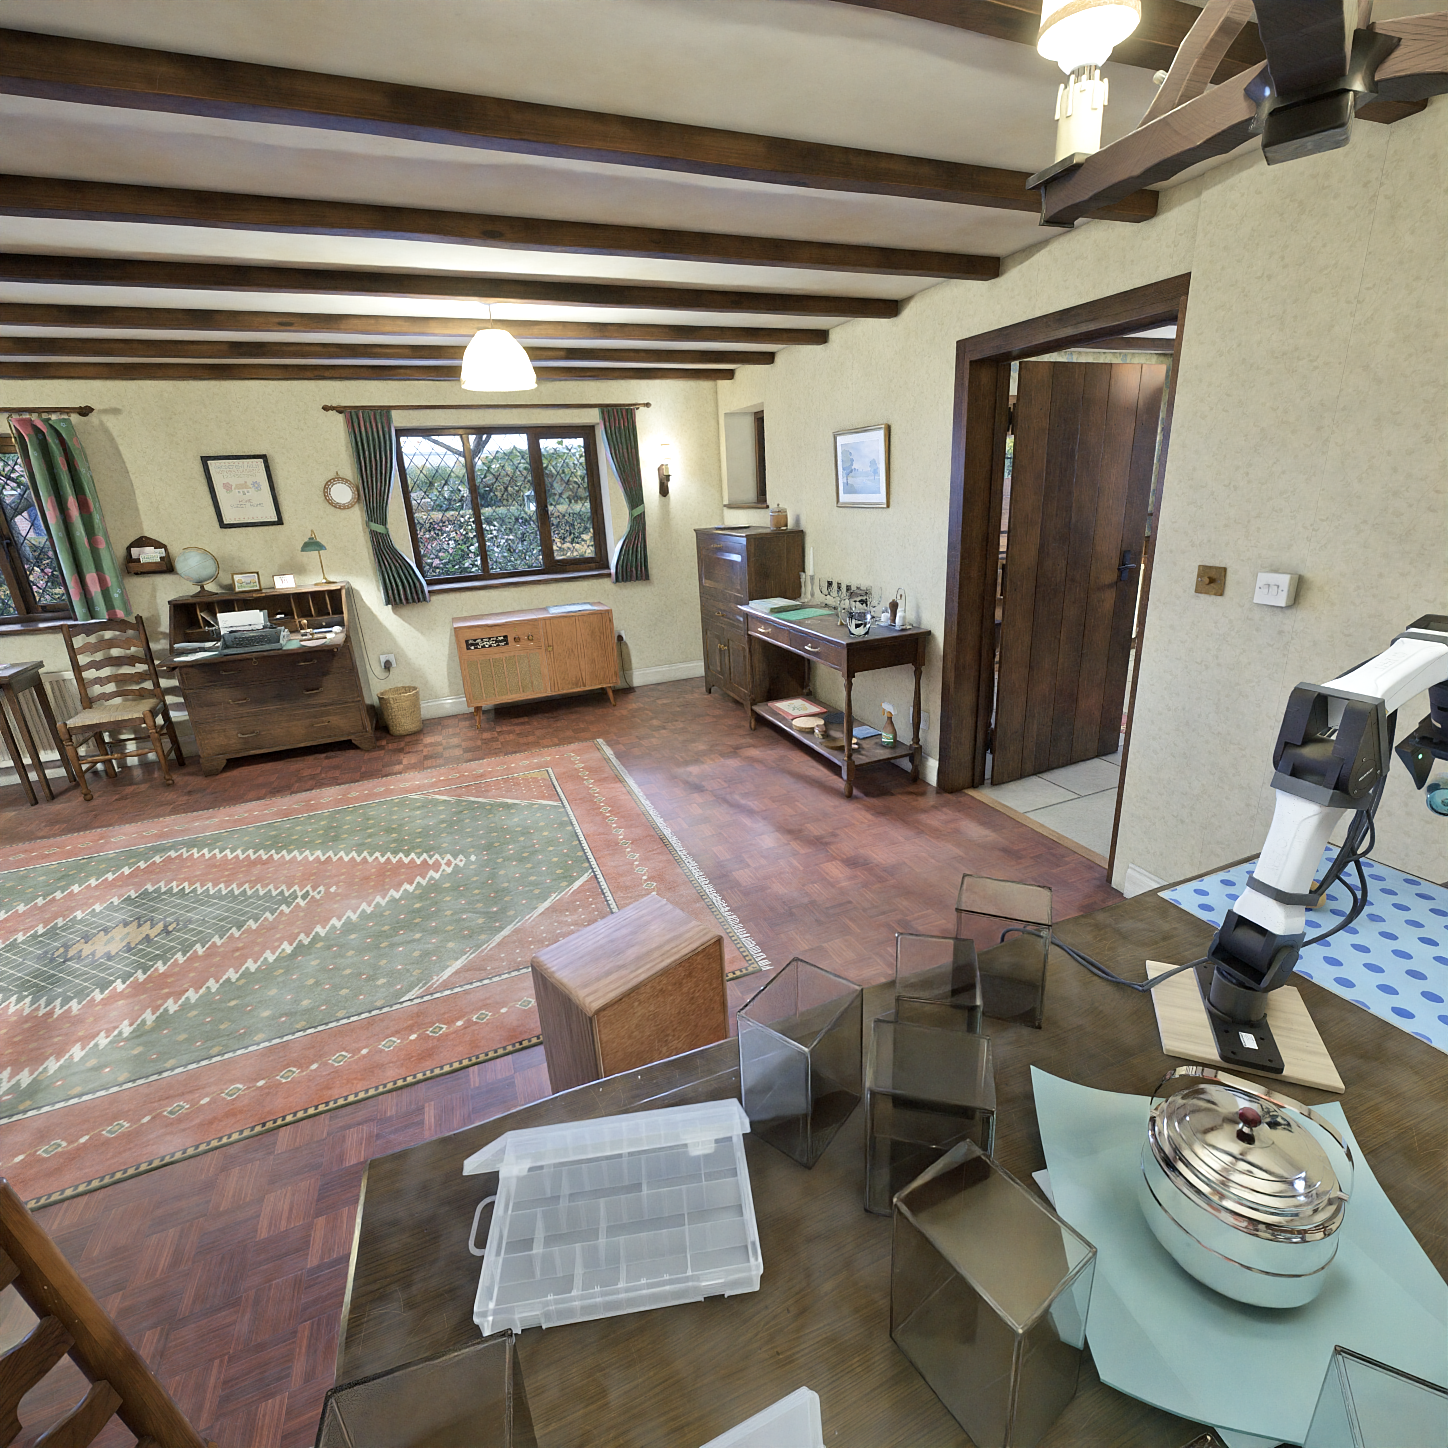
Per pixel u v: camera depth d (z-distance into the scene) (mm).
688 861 2994
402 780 4003
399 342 3571
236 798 3888
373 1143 1757
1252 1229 618
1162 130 576
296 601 4524
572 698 5427
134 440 4084
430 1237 765
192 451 4200
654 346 4015
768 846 3083
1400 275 1607
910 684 3659
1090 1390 611
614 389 5026
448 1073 1958
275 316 2887
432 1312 695
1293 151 507
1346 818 1881
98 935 2678
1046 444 3111
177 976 2419
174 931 2679
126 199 1706
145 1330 1381
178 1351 1344
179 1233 1563
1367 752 855
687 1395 621
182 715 4530
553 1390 630
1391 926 1181
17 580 4248
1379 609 1742
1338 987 1053
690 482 5415
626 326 3414
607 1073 1582
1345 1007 1015
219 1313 1404
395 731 4761
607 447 5022
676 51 1293
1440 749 993
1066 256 2423
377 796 3804
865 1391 618
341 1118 1834
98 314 2682
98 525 3978
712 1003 1787
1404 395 1633
